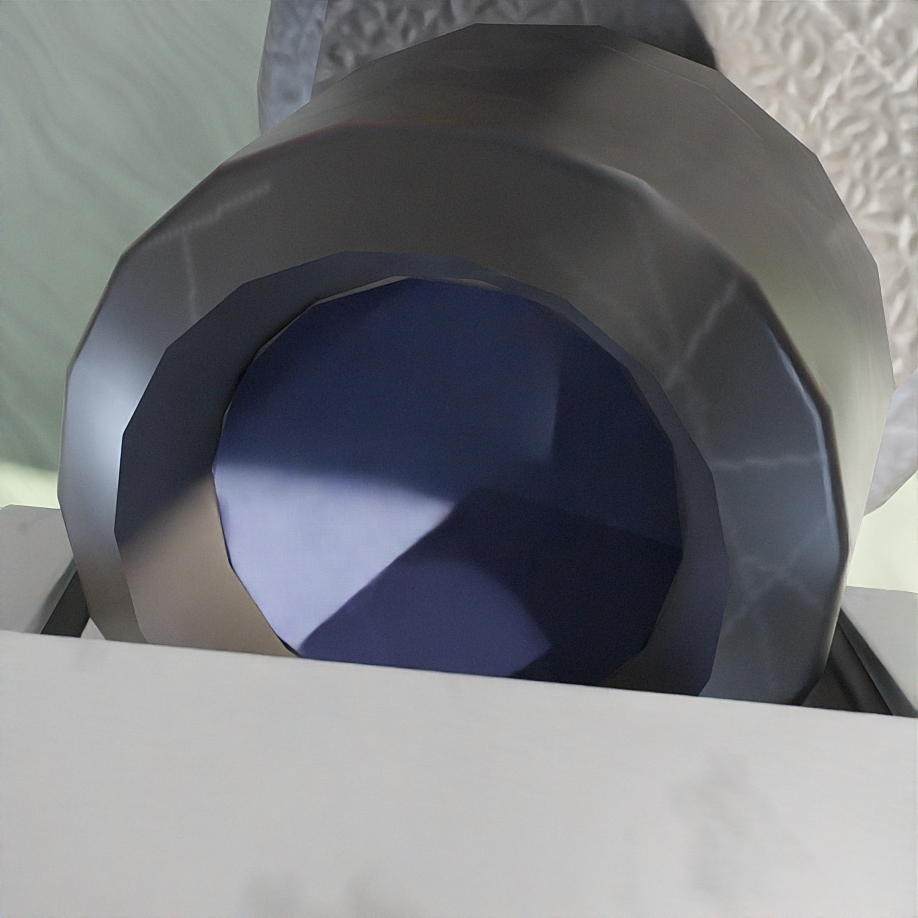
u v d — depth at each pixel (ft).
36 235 1.017
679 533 0.359
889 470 0.487
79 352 0.368
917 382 0.468
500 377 0.358
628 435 0.356
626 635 0.368
